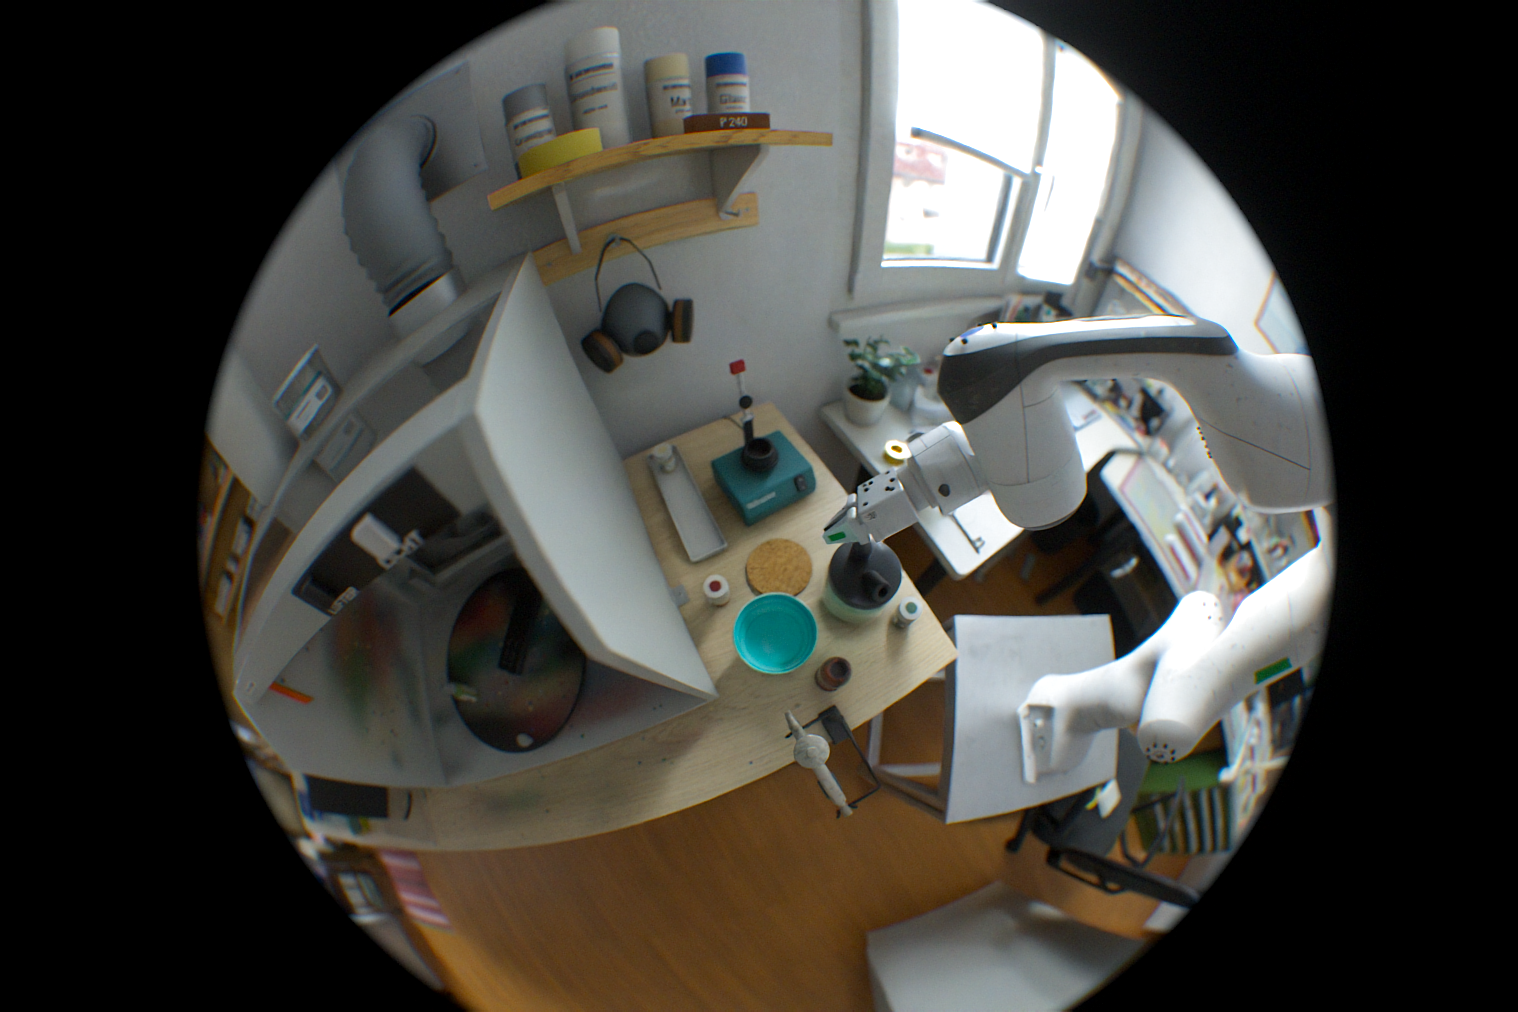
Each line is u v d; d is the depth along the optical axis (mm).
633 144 162
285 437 125
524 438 150
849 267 578
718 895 812
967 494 330
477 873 681
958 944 434
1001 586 1395
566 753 397
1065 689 418
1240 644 100
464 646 445
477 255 266
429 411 107
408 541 113
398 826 245
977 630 580
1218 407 73
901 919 699
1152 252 476
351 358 218
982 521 693
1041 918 355
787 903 791
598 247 353
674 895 802
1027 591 1371
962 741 481
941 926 576
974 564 644
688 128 184
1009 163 348
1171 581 617
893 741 1115
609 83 123
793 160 350
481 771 361
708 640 500
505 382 140
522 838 319
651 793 385
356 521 85
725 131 180
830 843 926
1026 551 1474
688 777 400
